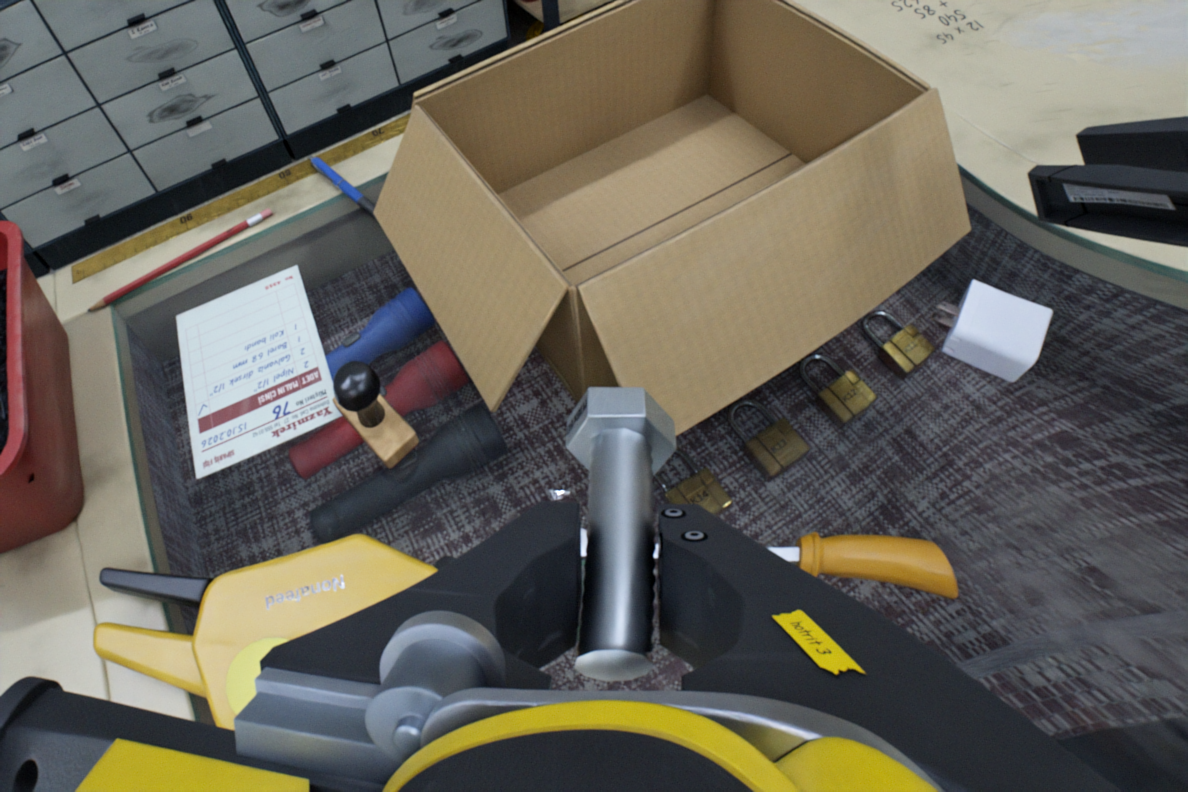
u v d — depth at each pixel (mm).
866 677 82
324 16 1886
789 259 360
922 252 380
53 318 546
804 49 475
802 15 463
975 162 491
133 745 83
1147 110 493
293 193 644
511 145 547
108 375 538
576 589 139
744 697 63
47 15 1601
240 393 500
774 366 362
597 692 67
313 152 2164
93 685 365
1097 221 270
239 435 475
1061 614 309
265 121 2005
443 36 2079
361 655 97
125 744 84
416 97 485
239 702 312
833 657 84
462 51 2140
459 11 2050
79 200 1917
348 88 2052
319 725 82
